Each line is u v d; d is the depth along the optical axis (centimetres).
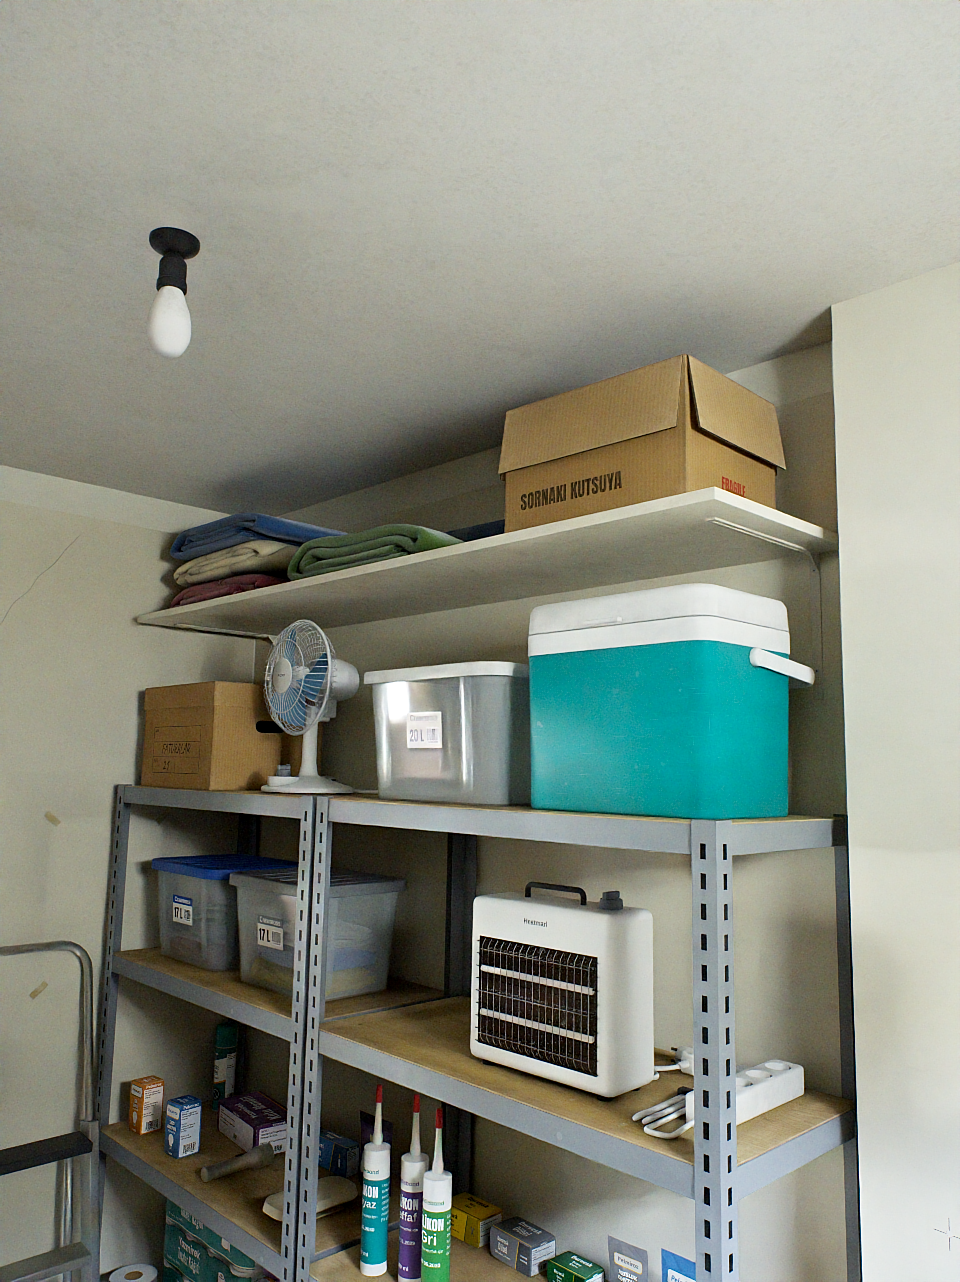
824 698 159.6
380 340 169.4
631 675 146.0
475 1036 161.5
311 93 107.4
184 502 277.8
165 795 235.1
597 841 138.4
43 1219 237.4
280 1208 192.9
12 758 241.6
